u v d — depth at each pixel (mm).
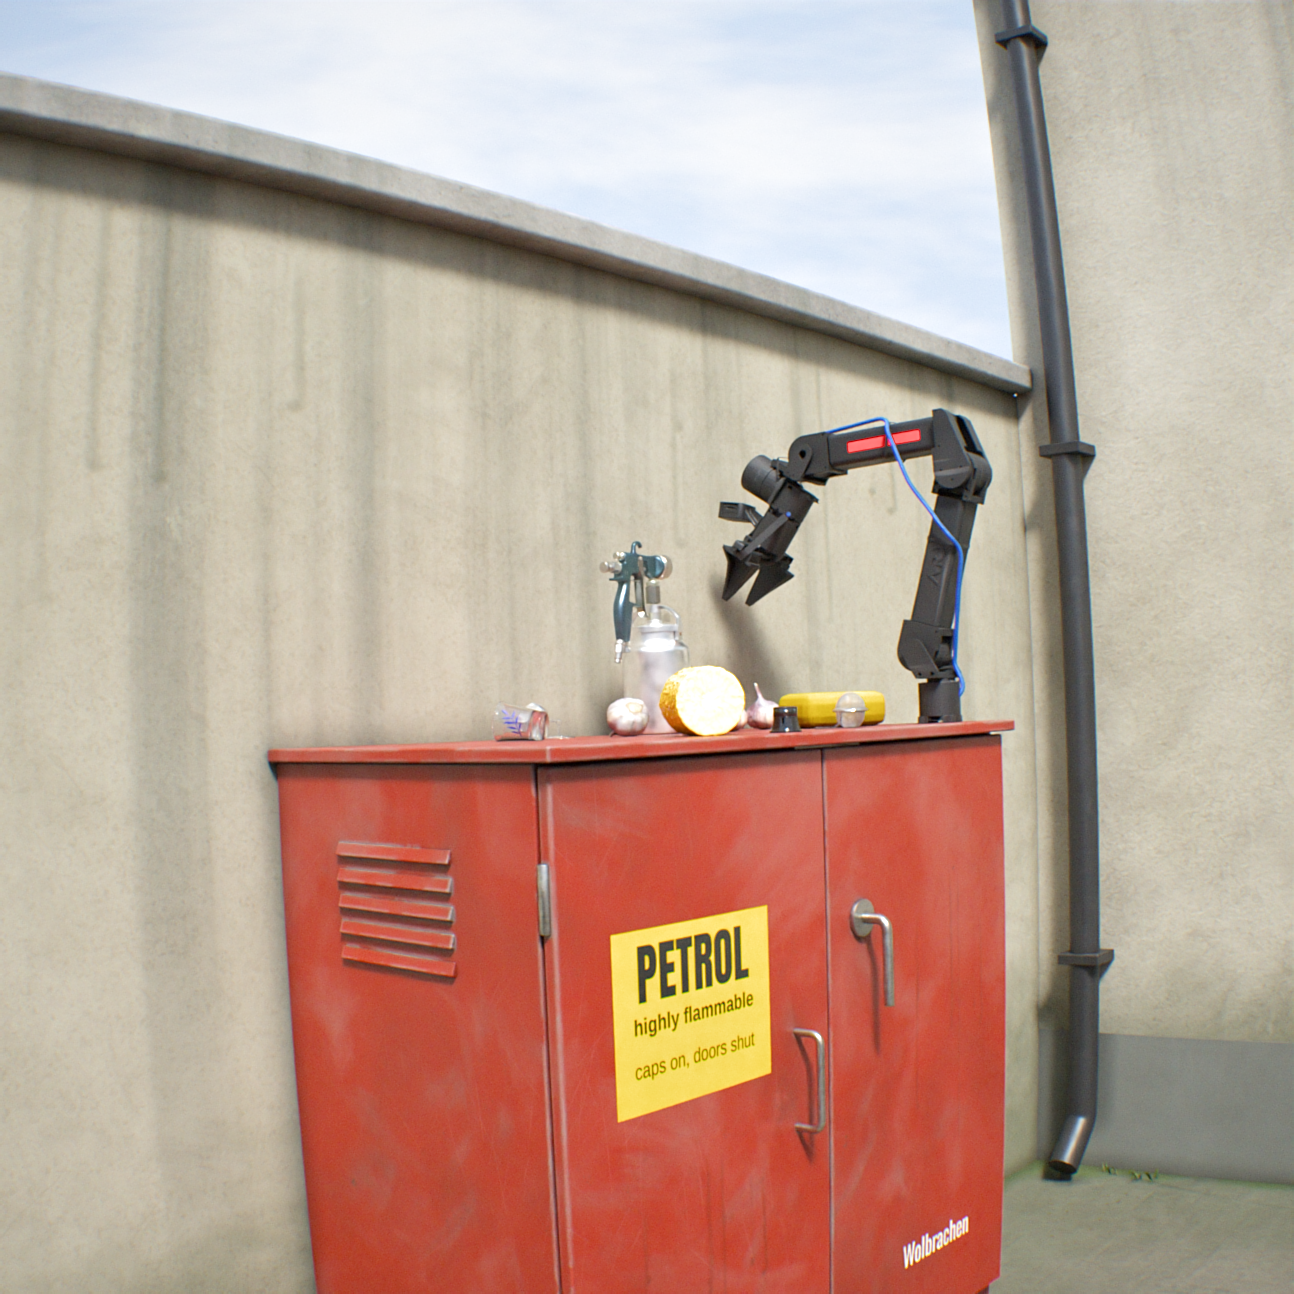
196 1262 1602
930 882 1947
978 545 3062
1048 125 3173
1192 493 2955
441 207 1943
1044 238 3100
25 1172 1451
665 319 2352
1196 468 2948
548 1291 1431
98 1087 1536
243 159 1703
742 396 2489
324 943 1688
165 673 1652
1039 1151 3151
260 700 1750
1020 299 3236
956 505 2061
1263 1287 2215
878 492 2783
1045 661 3194
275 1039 1725
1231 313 2884
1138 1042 3002
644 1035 1514
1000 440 3171
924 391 2940
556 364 2162
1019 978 3109
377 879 1610
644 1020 1516
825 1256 1734
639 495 2280
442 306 2001
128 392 1630
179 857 1648
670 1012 1546
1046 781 3186
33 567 1530
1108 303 3084
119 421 1620
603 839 1488
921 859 1932
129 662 1617
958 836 2007
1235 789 2879
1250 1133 2804
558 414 2159
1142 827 3023
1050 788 3179
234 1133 1666
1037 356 3208
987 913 2060
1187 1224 2598
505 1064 1474
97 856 1567
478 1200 1504
